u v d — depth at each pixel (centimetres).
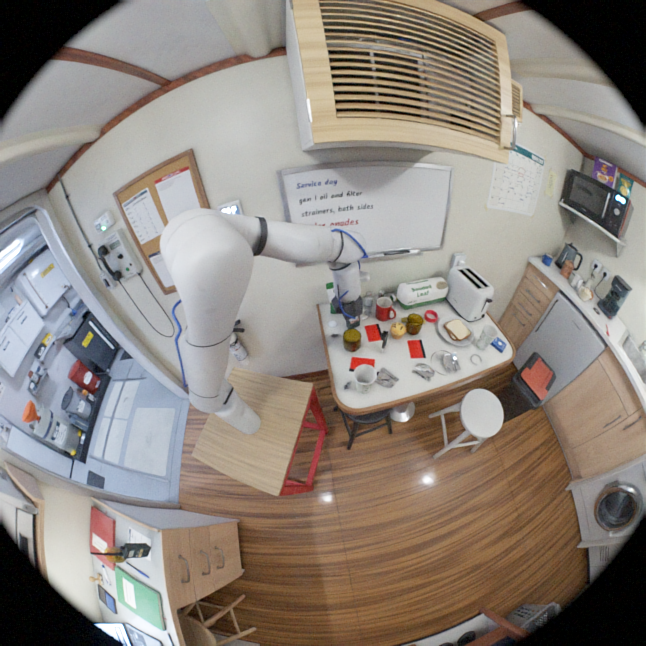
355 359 85.3
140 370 185.5
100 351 175.8
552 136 36.3
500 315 149.3
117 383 172.6
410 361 81.1
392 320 98.6
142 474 102.5
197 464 115.8
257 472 55.7
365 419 93.7
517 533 45.1
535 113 30.7
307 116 28.7
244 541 77.0
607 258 48.5
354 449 120.4
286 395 76.3
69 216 43.7
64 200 37.0
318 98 24.0
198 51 17.4
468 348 80.2
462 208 79.2
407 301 96.2
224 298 20.4
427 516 79.0
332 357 87.9
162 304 95.7
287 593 49.8
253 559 67.7
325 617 34.9
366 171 66.0
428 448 111.4
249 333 121.4
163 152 46.6
